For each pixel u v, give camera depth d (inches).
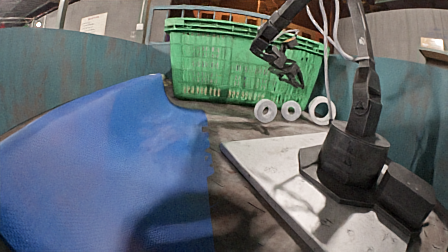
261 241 6.07
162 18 114.25
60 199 3.66
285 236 6.33
